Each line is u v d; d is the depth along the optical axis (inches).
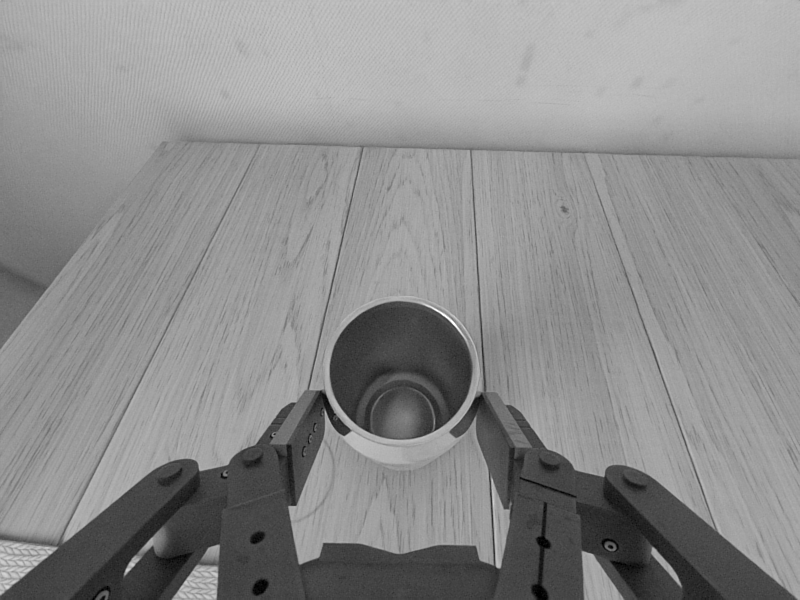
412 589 2.05
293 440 3.59
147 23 11.97
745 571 2.14
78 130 16.27
